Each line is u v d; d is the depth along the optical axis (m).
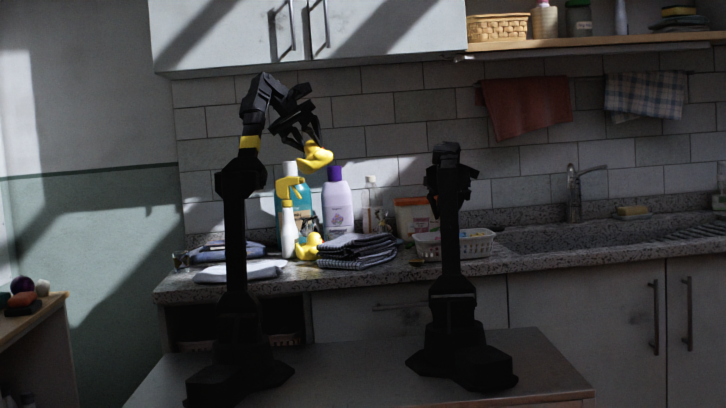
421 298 1.906
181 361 1.787
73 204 2.387
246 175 1.635
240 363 1.564
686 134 2.502
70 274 2.411
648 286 1.949
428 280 1.906
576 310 1.941
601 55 2.451
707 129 2.506
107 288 2.425
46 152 2.363
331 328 1.897
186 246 2.406
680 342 1.974
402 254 2.108
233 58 2.080
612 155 2.491
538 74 2.442
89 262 2.411
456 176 1.697
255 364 1.577
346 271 1.922
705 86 2.489
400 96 2.417
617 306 1.949
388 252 2.011
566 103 2.374
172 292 1.838
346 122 2.413
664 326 1.965
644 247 1.930
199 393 1.452
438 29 2.114
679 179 2.517
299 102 2.395
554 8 2.286
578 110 2.468
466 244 1.943
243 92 2.378
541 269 1.901
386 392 1.482
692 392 1.993
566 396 1.404
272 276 1.882
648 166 2.507
